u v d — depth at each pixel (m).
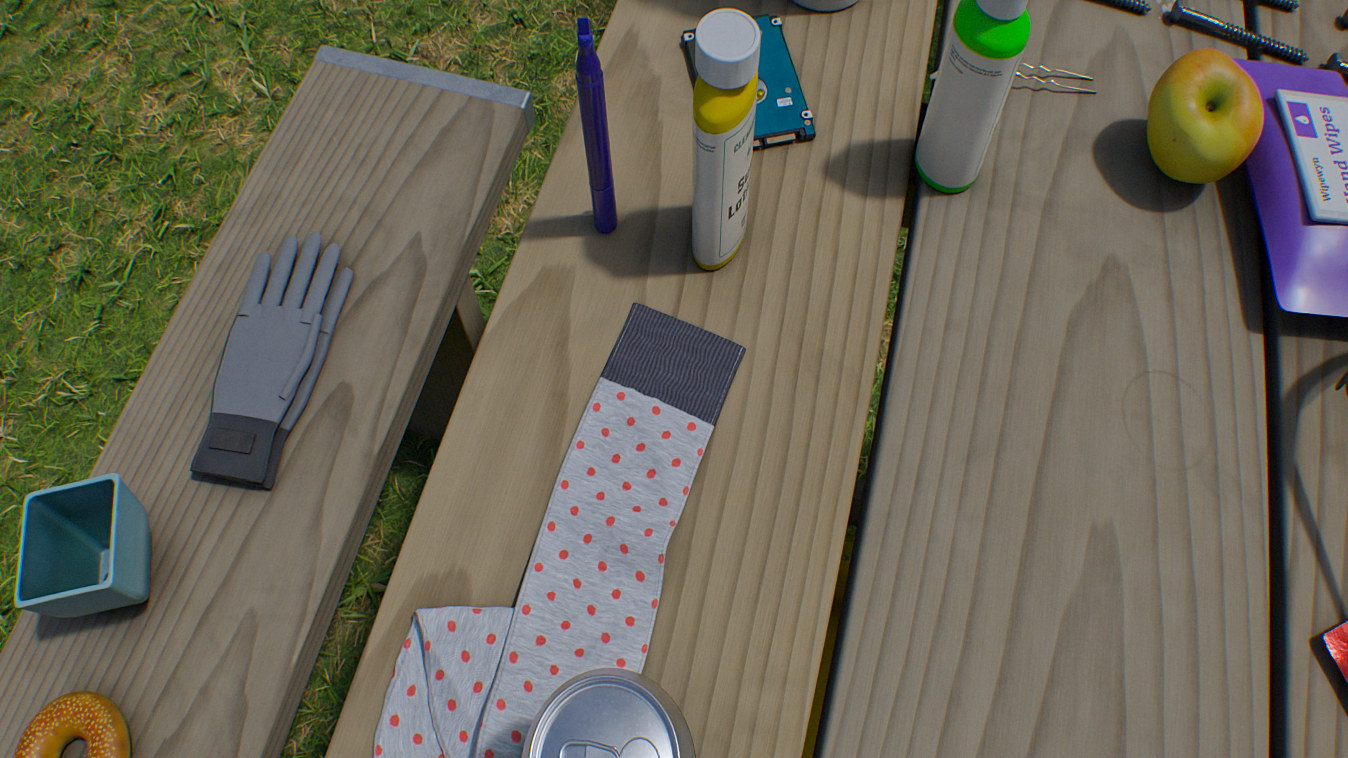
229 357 0.809
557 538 0.449
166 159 1.521
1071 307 0.504
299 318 0.824
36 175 1.515
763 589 0.440
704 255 0.502
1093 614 0.431
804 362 0.491
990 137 0.503
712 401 0.480
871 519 0.454
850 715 0.414
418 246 0.880
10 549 1.226
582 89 0.433
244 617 0.729
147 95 1.581
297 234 0.890
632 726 0.306
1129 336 0.496
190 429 0.802
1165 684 0.416
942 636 0.429
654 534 0.439
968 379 0.485
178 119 1.559
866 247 0.521
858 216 0.531
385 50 1.614
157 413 0.809
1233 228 0.527
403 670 0.423
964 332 0.498
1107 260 0.517
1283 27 0.600
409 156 0.928
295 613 0.731
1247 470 0.461
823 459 0.467
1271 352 0.499
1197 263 0.516
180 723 0.693
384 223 0.893
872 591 0.438
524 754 0.312
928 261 0.517
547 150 1.507
